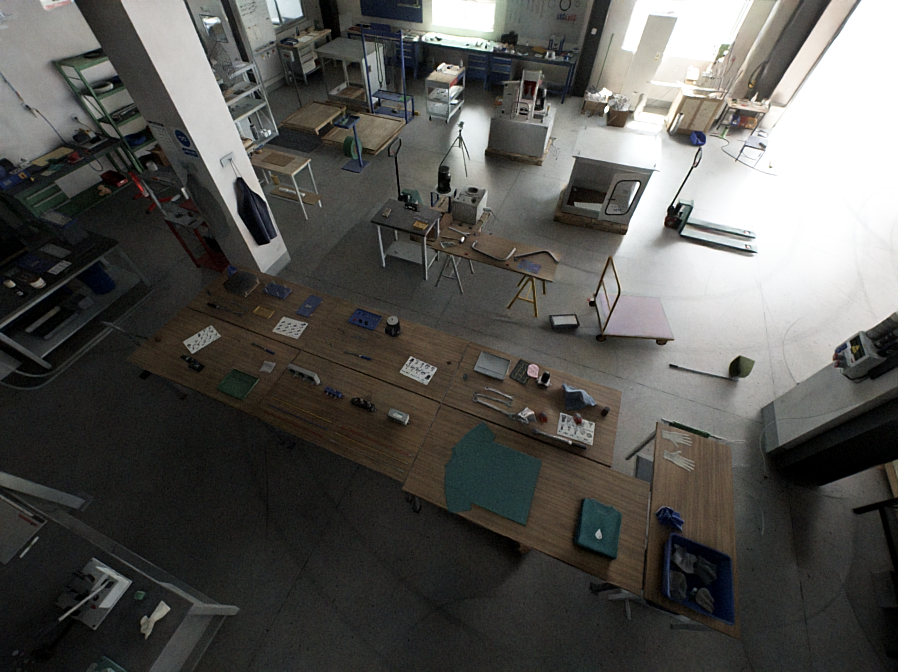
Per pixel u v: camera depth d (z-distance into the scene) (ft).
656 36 25.494
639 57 26.632
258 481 12.443
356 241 19.854
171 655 8.523
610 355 15.567
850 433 10.495
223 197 14.249
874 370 10.023
